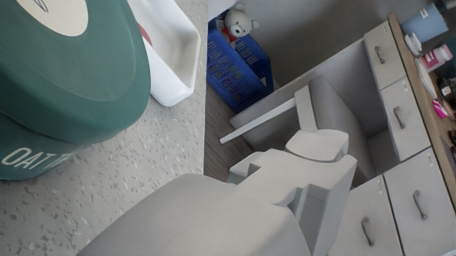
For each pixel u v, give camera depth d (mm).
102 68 295
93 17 311
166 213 163
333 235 232
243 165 215
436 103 2657
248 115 3262
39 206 298
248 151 3290
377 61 2874
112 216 337
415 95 2596
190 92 430
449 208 2167
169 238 154
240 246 156
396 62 2796
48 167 293
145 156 389
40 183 306
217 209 167
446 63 3243
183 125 447
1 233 273
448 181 2235
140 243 152
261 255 157
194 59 461
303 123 2822
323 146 237
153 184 382
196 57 464
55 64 267
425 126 2480
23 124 258
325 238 218
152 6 480
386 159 3166
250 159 221
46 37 272
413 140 2453
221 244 155
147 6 480
